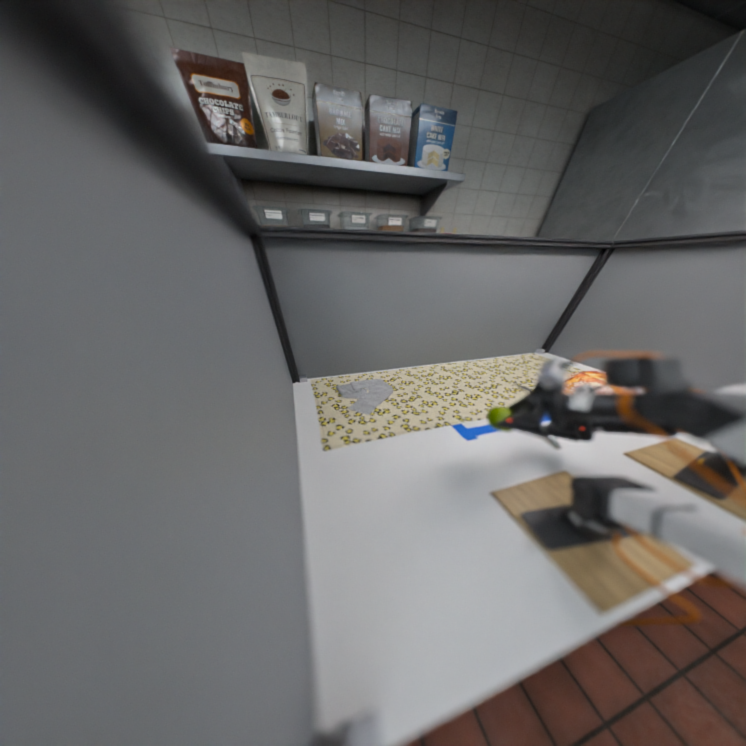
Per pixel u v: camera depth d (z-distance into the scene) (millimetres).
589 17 1090
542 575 348
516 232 1684
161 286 126
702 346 767
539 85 1199
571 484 392
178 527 97
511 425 424
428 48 1024
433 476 513
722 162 974
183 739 77
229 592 125
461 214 1506
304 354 880
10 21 73
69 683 52
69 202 80
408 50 1013
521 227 1669
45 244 68
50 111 80
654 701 600
